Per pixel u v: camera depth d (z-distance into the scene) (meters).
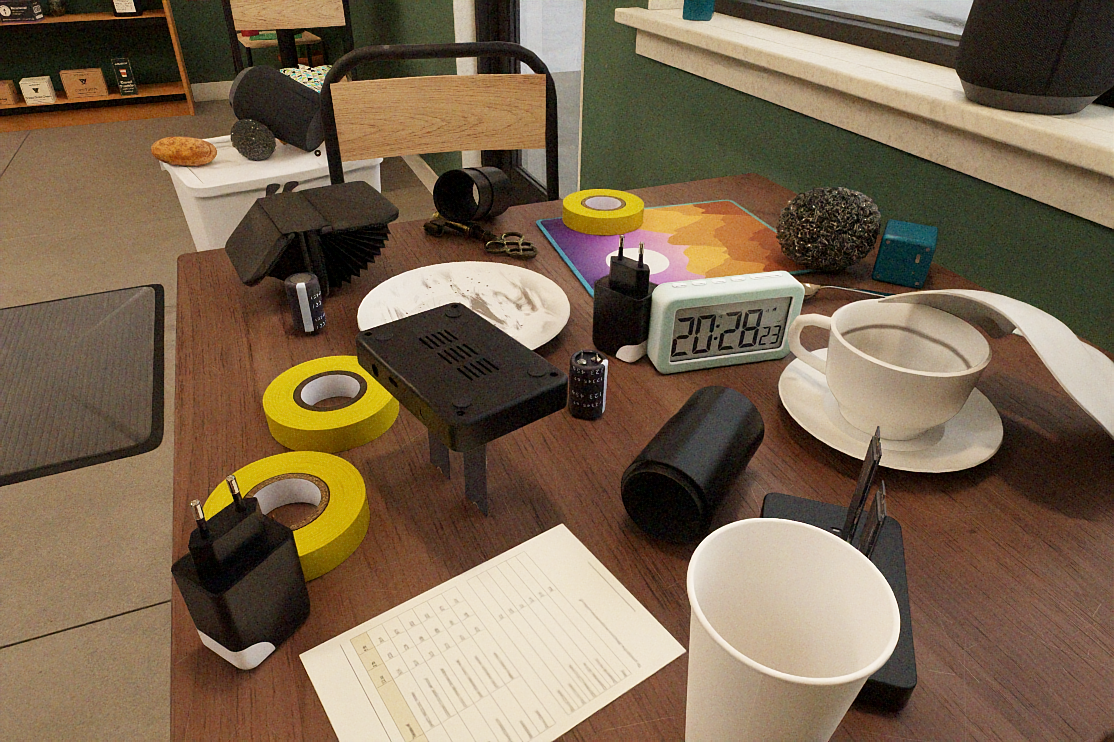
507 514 0.412
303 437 0.448
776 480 0.438
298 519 0.407
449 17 2.280
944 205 0.781
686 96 1.184
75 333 2.001
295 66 3.045
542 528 0.403
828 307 0.622
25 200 2.884
